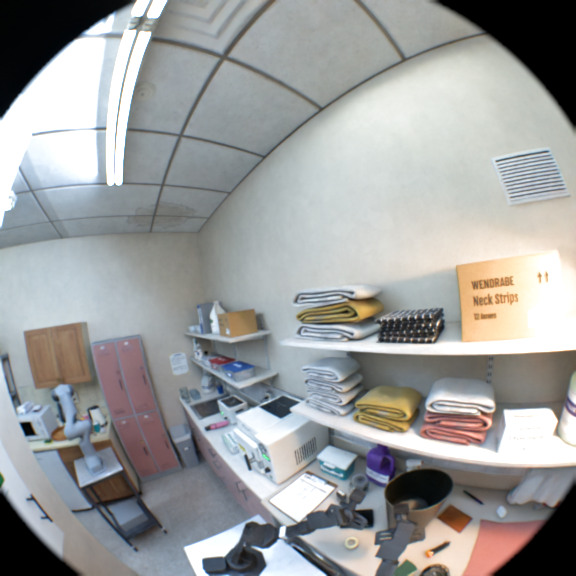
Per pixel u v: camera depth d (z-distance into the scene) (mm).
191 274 2590
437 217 633
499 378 486
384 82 580
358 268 957
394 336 574
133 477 1369
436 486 465
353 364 826
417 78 453
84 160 723
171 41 285
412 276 760
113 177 997
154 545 724
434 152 560
